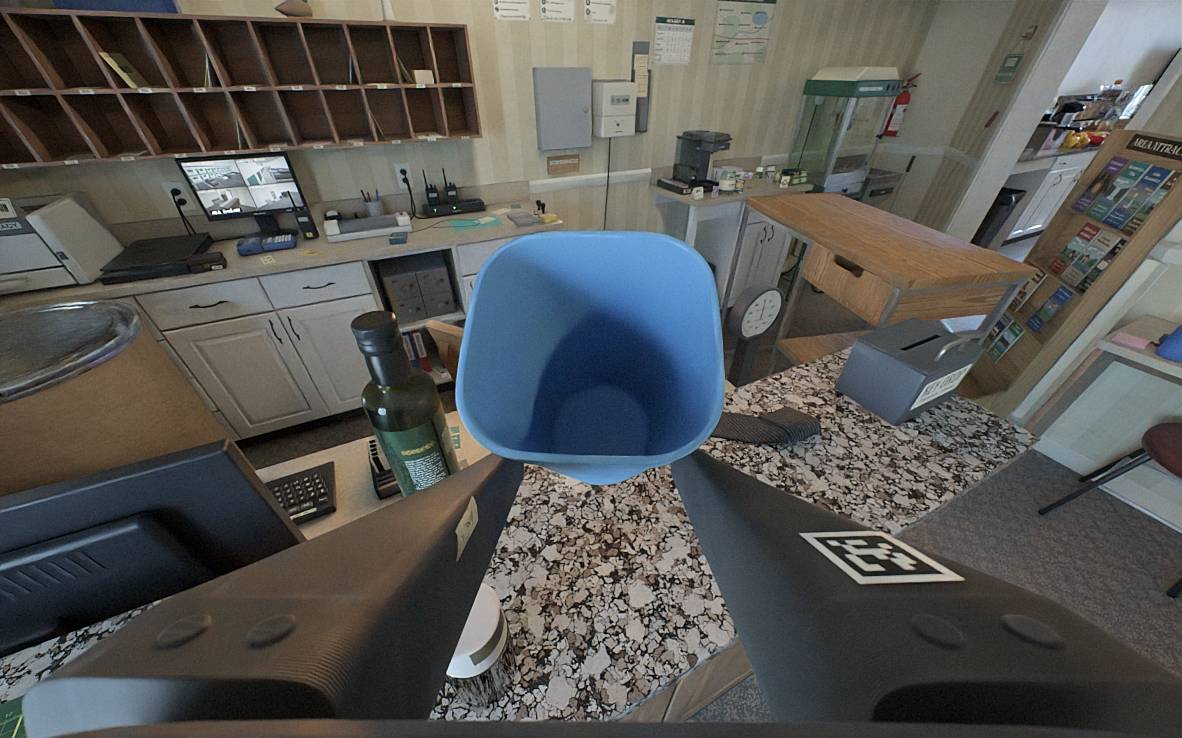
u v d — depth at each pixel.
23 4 1.310
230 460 0.471
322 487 0.889
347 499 0.892
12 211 1.331
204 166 1.599
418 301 2.039
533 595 0.431
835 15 2.593
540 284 0.128
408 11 1.714
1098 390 1.772
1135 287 1.605
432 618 0.065
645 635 0.401
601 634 0.401
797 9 2.460
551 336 0.153
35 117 1.380
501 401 0.123
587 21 2.015
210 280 1.518
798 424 0.602
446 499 0.086
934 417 0.649
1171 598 1.455
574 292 0.134
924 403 0.633
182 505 0.476
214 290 1.564
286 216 1.894
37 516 0.416
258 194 1.723
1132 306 1.627
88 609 0.474
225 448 0.465
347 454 0.995
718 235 2.762
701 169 2.529
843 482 0.548
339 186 1.937
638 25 2.127
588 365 0.179
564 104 2.116
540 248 0.116
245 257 1.644
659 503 0.522
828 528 0.070
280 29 1.578
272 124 1.714
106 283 1.429
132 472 0.436
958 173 3.078
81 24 1.247
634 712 0.745
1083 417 1.836
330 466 0.949
